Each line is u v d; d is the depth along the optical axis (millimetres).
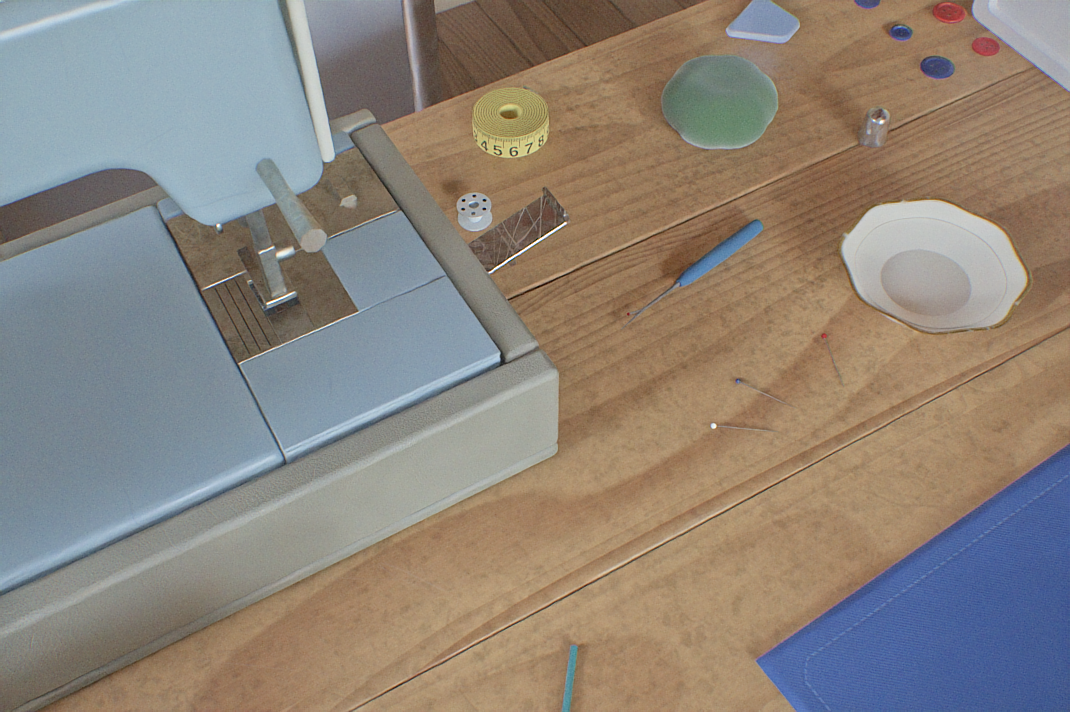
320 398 491
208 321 518
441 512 545
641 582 521
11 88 348
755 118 666
